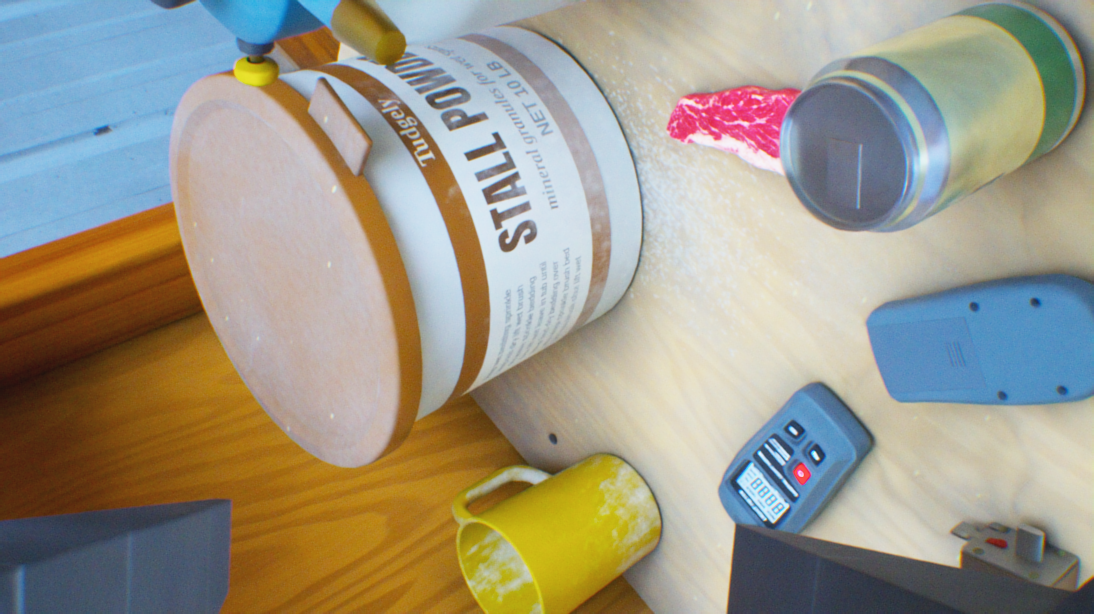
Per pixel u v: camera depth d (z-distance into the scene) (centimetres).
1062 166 50.8
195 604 11.9
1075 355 50.2
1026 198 52.6
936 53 43.6
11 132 125.3
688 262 69.9
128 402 85.7
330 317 63.8
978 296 52.8
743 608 12.7
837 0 56.2
